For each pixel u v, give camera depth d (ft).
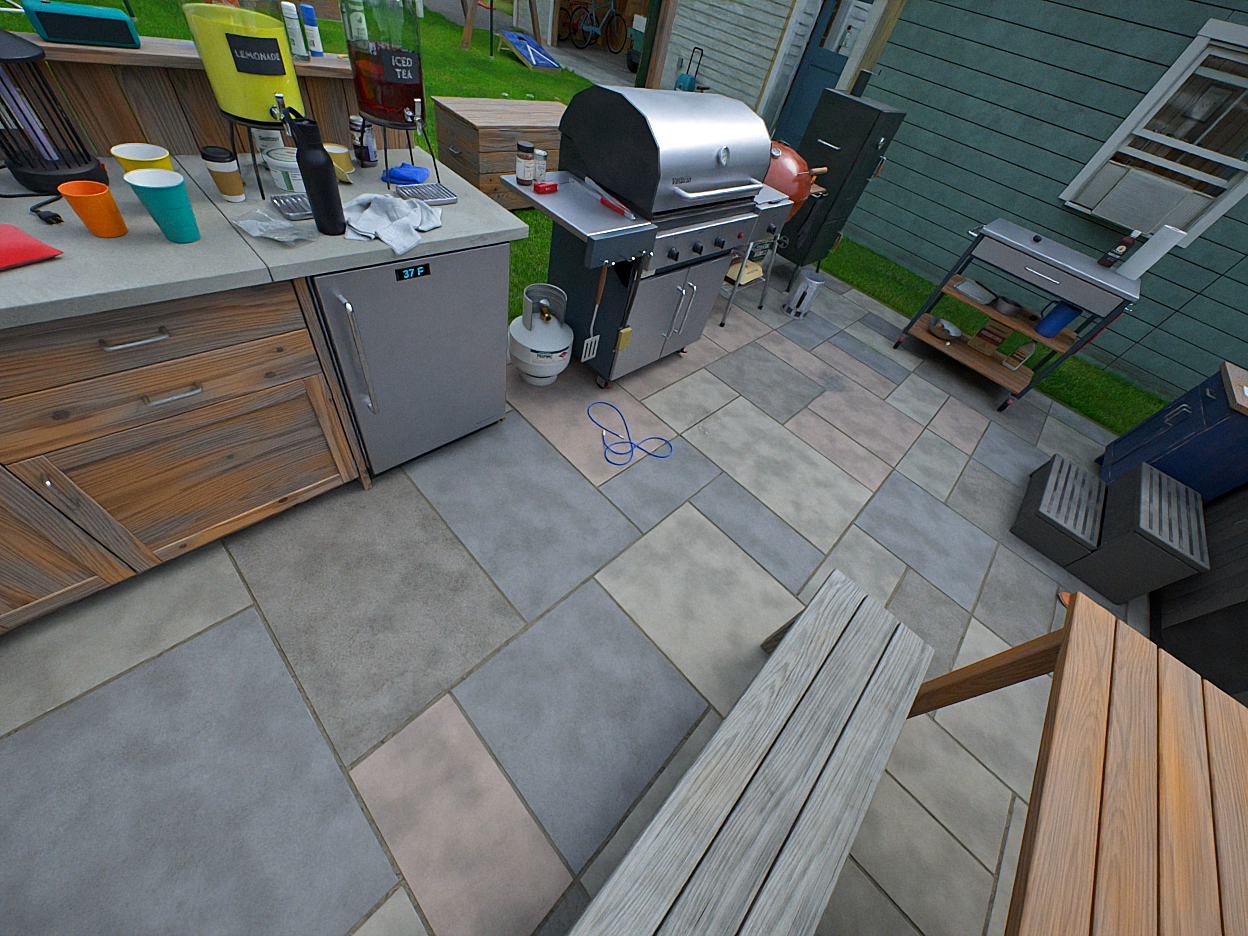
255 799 3.606
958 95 12.954
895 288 14.065
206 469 4.058
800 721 3.500
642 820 4.047
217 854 3.371
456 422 5.860
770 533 6.549
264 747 3.824
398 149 5.204
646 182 5.297
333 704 4.119
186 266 3.071
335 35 19.545
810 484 7.415
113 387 3.193
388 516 5.448
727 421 8.032
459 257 4.361
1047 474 8.089
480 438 6.561
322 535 5.123
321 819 3.612
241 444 4.137
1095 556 7.008
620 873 2.699
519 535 5.661
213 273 3.084
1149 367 12.649
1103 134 11.475
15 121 2.975
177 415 3.599
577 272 6.845
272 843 3.468
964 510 7.823
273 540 4.969
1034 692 5.761
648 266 5.872
